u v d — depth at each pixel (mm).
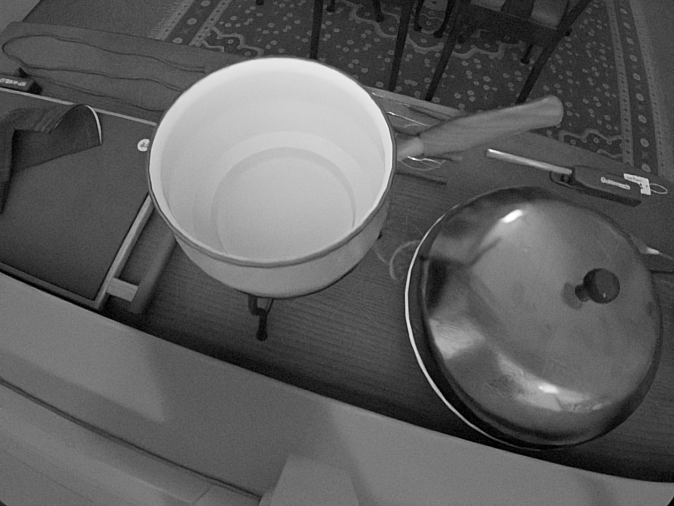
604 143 1566
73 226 444
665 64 1794
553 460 384
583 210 367
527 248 343
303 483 211
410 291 391
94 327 320
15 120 460
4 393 278
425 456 287
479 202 397
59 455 236
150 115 540
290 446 290
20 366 306
